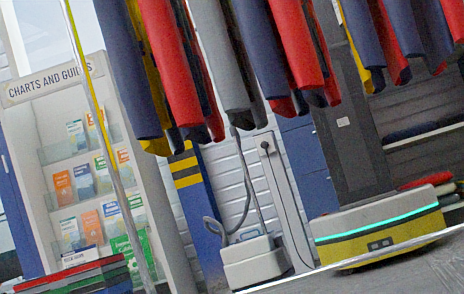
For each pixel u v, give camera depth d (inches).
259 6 61.00
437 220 100.65
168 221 140.07
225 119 147.38
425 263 88.88
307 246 122.24
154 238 131.16
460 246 94.82
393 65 68.32
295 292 99.79
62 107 145.02
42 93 131.71
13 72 147.36
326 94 75.68
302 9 63.67
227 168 147.34
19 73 147.54
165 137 73.57
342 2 60.50
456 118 123.54
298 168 120.56
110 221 136.62
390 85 147.33
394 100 147.32
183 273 139.03
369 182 99.62
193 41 73.20
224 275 140.99
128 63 60.67
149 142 63.97
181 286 135.01
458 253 88.67
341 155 99.82
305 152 120.57
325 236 100.53
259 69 60.45
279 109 70.23
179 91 60.63
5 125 131.31
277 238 130.70
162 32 60.40
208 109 68.64
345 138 99.75
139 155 134.52
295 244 122.25
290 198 122.28
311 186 120.55
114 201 137.36
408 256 101.55
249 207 147.29
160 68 60.38
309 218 120.53
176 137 74.91
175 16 68.18
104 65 131.31
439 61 67.76
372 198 99.60
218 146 147.91
